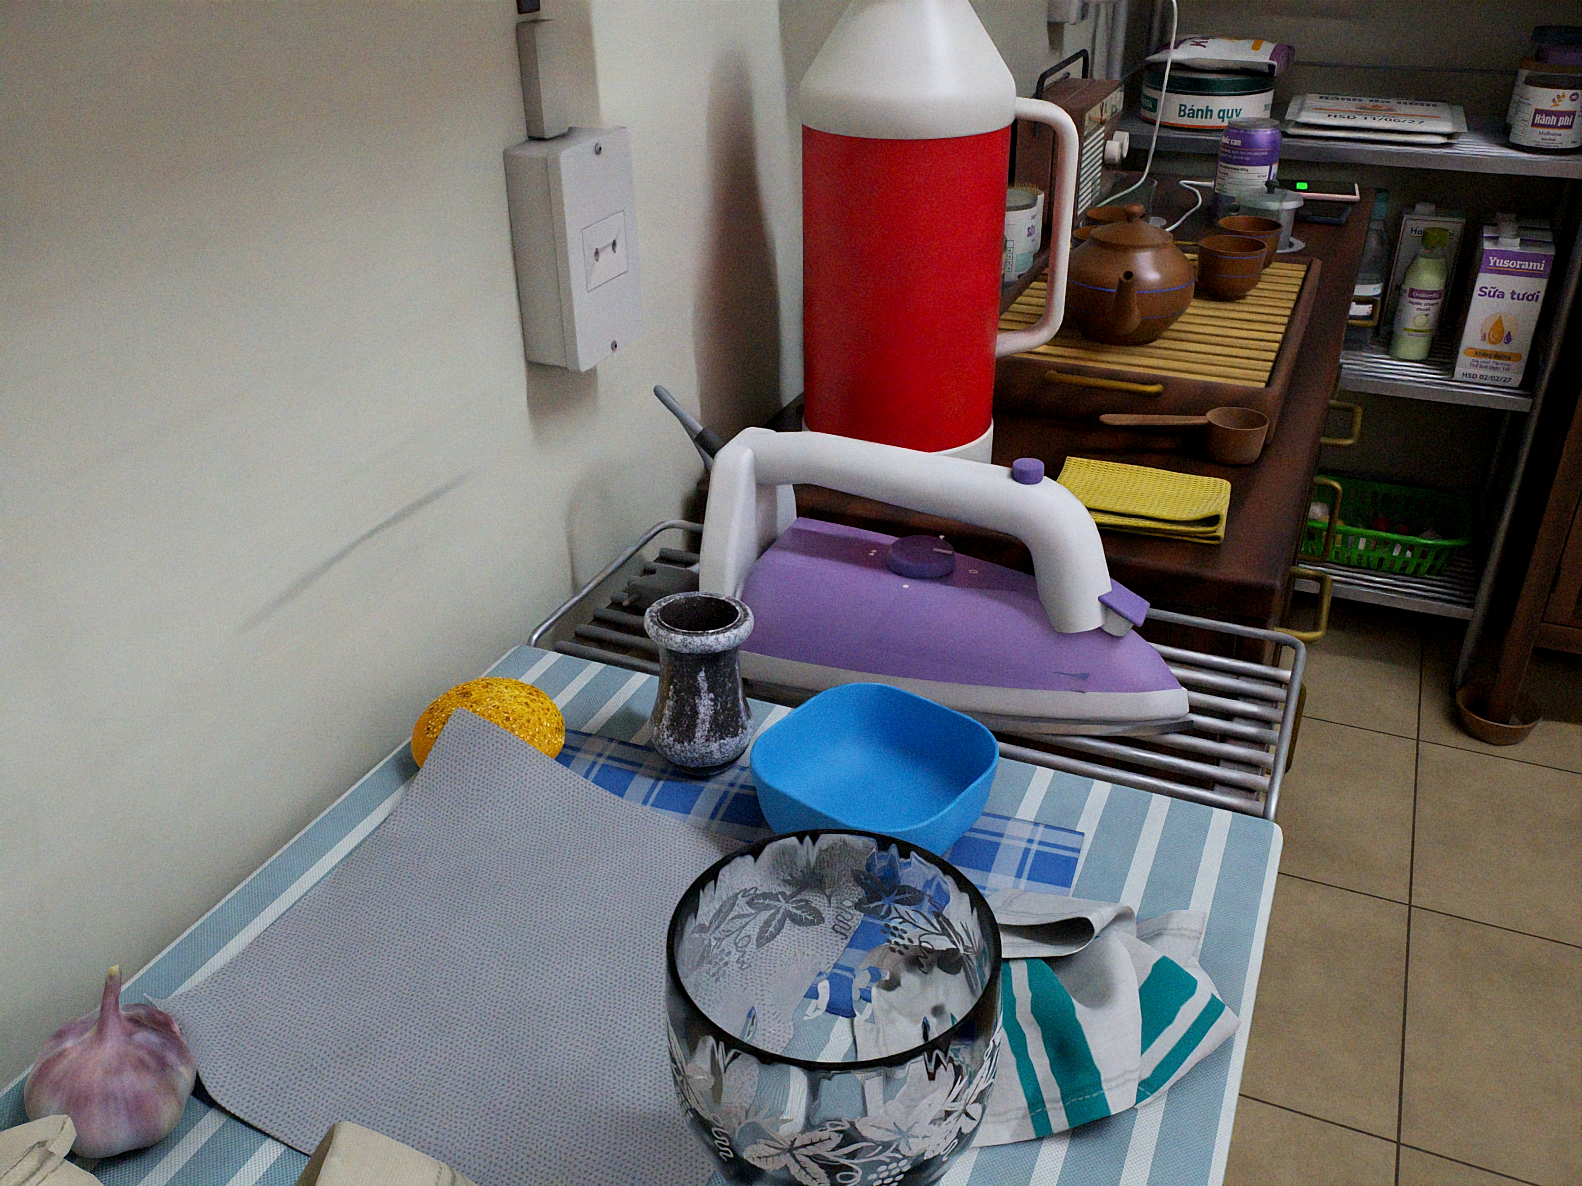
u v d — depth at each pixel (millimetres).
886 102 821
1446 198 2182
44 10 464
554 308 750
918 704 647
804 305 942
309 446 624
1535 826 1897
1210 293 1210
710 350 994
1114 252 1067
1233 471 983
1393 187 2206
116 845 563
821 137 859
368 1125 491
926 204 851
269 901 597
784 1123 343
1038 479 701
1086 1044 485
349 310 632
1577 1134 1451
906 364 903
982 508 707
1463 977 1650
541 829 632
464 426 732
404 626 716
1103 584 711
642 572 960
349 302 631
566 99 762
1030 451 1019
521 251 741
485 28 685
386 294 653
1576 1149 1434
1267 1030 1581
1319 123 1902
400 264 659
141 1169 477
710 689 644
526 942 567
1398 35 2105
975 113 832
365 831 638
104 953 568
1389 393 2005
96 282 503
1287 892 1786
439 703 669
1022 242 1371
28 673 508
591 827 633
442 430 714
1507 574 2164
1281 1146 1442
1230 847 620
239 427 582
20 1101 503
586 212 735
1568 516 1896
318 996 546
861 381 916
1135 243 1061
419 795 642
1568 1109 1479
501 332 747
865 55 828
